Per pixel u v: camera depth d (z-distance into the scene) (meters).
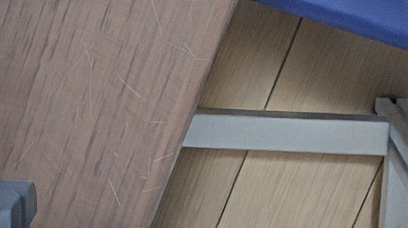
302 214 1.160
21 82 0.363
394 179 1.002
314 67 1.117
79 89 0.363
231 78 1.124
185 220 1.168
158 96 0.363
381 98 1.097
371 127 0.989
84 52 0.360
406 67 1.113
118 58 0.360
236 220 1.165
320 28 1.106
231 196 1.158
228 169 1.150
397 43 0.648
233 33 1.112
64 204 0.374
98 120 0.366
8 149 0.370
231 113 1.004
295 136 0.995
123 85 0.362
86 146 0.368
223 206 1.162
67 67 0.361
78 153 0.369
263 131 0.995
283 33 1.109
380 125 0.989
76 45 0.359
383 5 0.629
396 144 0.946
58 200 0.374
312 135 0.994
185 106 0.365
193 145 1.001
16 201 0.138
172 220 1.168
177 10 0.355
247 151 1.149
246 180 1.153
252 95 1.128
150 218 0.380
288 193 1.155
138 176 0.370
